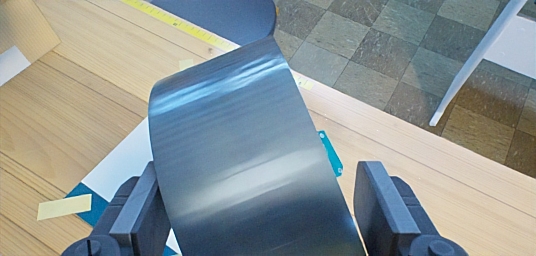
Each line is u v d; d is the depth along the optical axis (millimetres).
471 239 381
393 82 1610
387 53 1694
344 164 422
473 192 407
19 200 401
